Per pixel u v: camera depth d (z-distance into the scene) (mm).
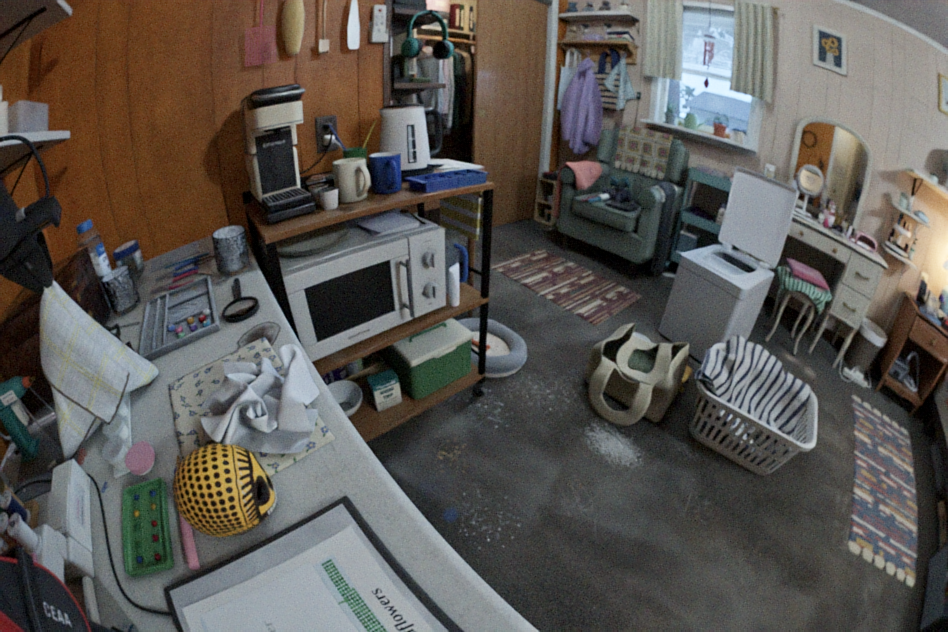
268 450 283
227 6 525
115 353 279
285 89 546
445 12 2240
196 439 282
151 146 584
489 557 841
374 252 823
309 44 749
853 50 835
